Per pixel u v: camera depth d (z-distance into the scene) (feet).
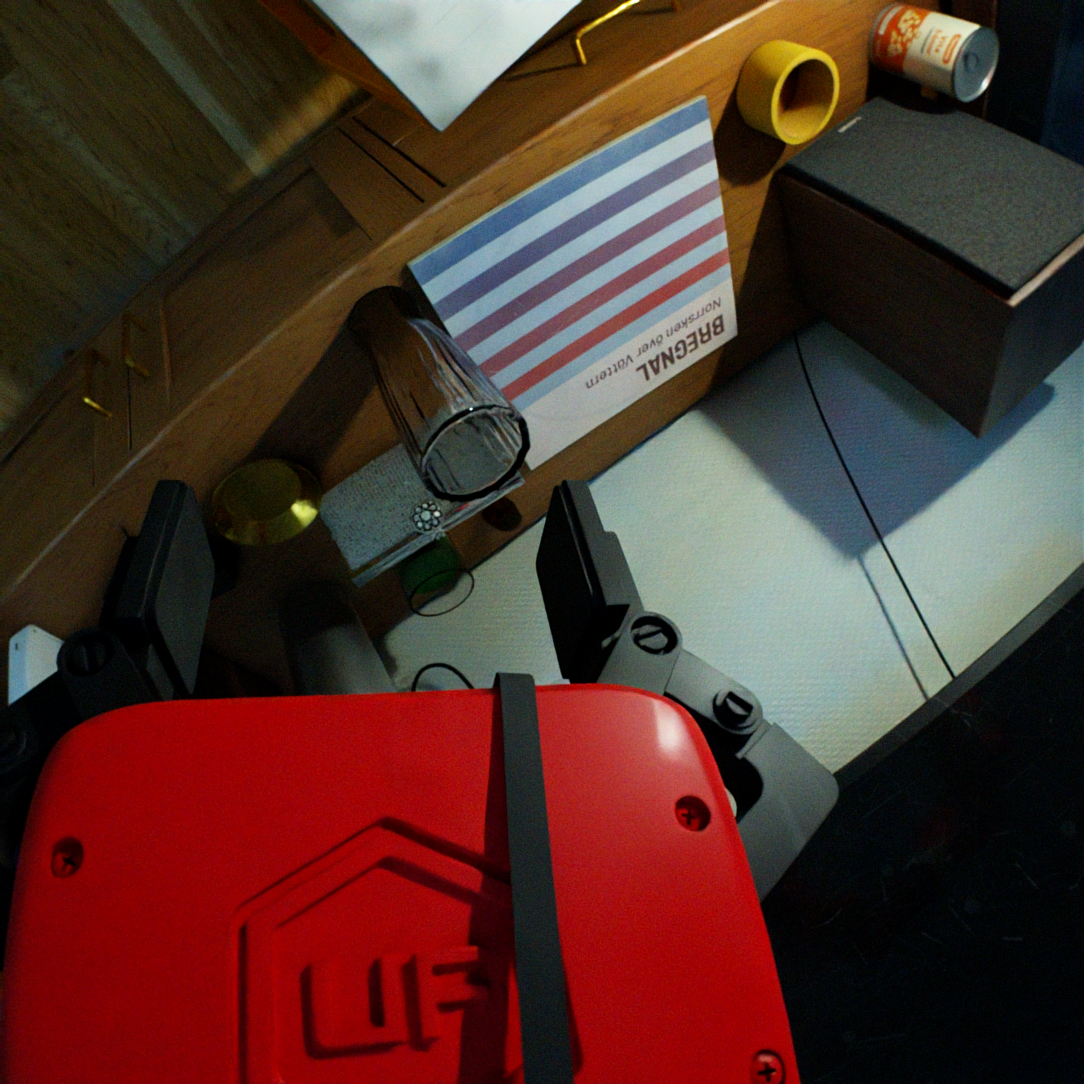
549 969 0.201
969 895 1.488
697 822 0.274
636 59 1.582
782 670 2.223
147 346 1.991
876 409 2.482
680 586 2.514
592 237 1.813
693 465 2.717
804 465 2.513
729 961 0.228
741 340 2.536
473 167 1.565
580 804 0.264
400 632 2.949
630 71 1.510
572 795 0.266
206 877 0.212
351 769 0.255
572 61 1.714
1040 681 1.635
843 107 1.843
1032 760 1.561
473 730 0.279
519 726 0.280
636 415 2.575
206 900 0.206
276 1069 0.173
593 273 1.917
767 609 2.337
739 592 2.408
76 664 0.310
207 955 0.193
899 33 1.563
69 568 1.749
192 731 0.252
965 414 1.963
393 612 2.757
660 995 0.213
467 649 2.772
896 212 1.617
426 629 2.899
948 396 1.989
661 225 1.890
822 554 2.337
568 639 0.457
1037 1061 1.217
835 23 1.575
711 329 2.365
